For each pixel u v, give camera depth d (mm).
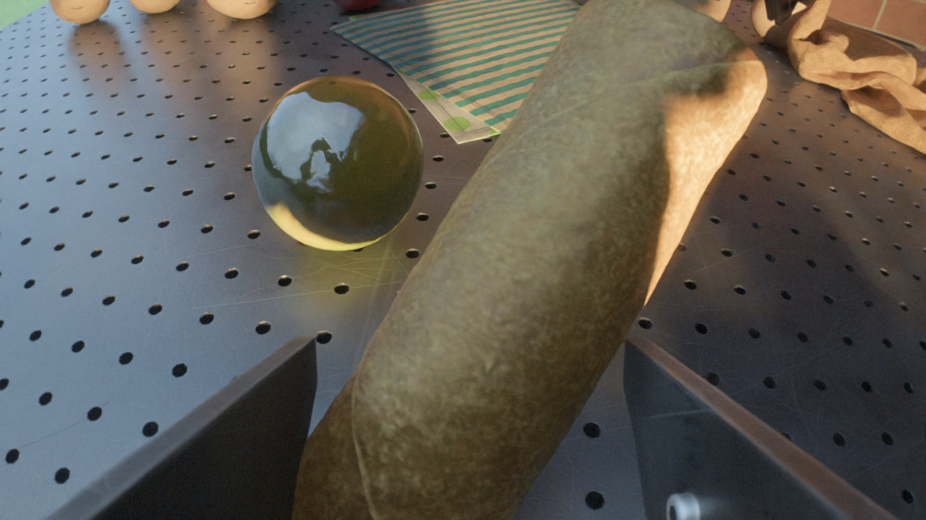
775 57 473
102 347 176
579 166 84
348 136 180
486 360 80
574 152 84
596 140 84
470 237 86
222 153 276
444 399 80
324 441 87
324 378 178
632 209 84
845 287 231
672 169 86
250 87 336
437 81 345
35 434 145
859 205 287
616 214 83
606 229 83
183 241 223
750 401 181
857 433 171
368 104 187
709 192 281
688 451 70
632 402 98
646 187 84
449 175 273
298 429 91
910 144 355
